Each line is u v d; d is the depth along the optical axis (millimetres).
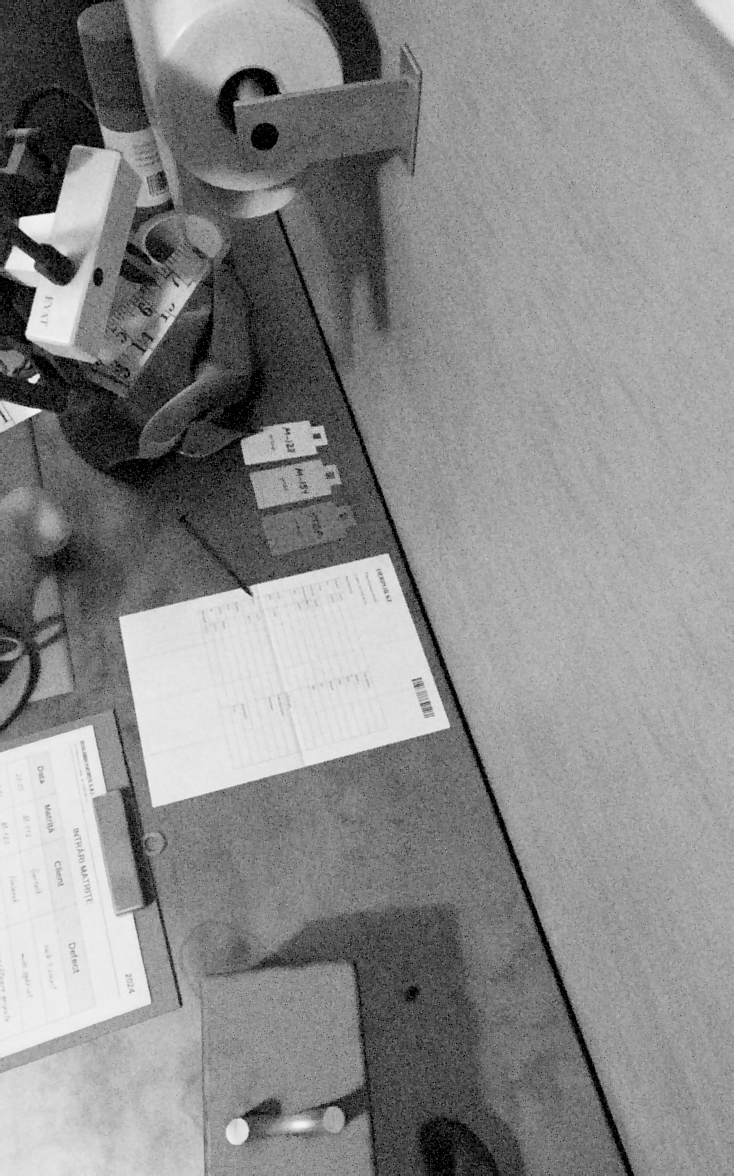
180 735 683
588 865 502
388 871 636
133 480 801
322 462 814
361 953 609
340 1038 495
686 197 271
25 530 717
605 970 516
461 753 680
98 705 694
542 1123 561
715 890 359
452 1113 563
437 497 629
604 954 511
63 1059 575
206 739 682
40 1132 555
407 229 550
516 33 353
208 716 691
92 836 641
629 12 277
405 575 757
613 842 456
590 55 304
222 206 559
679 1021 427
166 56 462
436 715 694
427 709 697
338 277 774
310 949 609
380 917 620
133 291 918
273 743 681
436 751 680
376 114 488
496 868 638
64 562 758
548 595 463
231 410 843
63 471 805
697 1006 403
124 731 684
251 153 487
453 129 440
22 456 811
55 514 726
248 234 964
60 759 668
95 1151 550
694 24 249
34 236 405
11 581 746
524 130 366
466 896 628
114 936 608
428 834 649
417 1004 594
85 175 392
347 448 822
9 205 408
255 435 826
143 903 610
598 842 477
